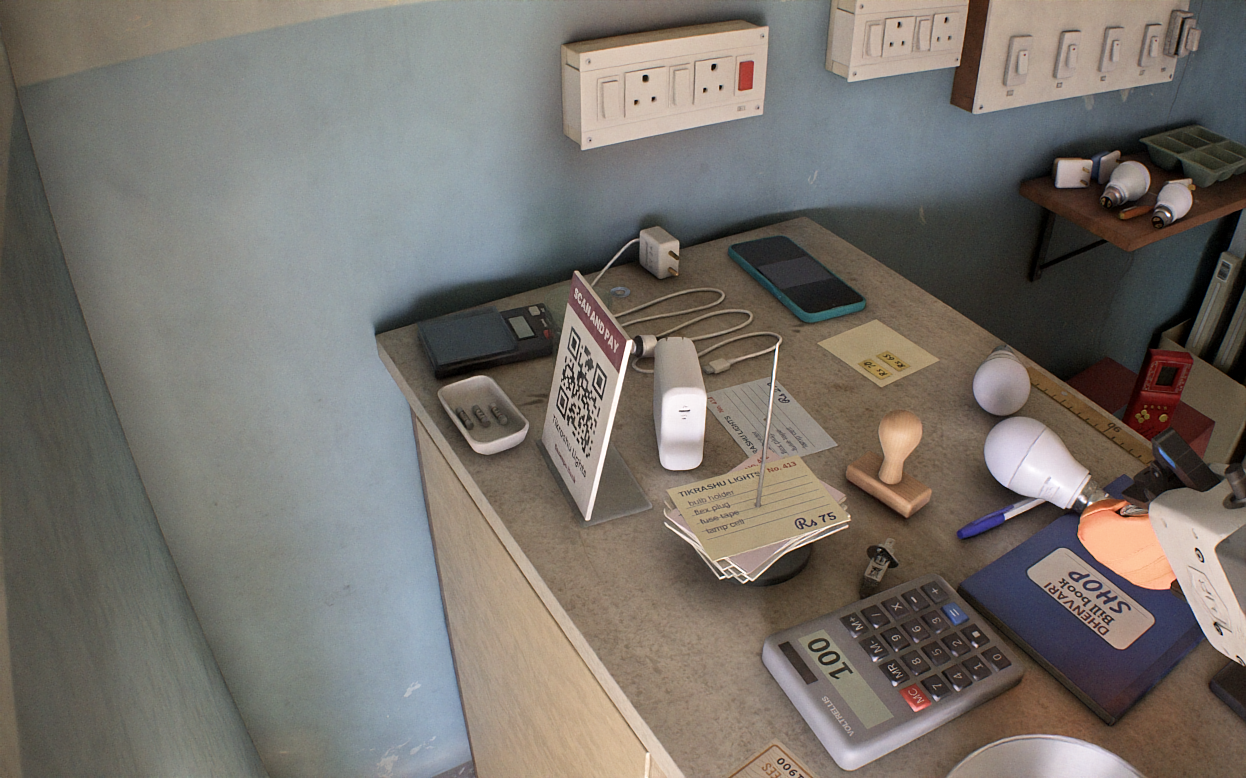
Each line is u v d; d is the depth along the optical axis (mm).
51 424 420
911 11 990
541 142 902
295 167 791
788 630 586
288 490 963
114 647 391
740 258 998
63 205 701
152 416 840
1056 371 1681
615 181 970
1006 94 1139
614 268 999
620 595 636
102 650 360
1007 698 559
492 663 957
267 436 917
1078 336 1660
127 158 711
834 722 528
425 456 931
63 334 573
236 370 863
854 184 1149
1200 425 1520
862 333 898
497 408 787
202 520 927
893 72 1024
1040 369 850
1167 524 436
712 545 622
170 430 857
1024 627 593
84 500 452
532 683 834
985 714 550
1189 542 416
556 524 692
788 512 647
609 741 684
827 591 637
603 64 841
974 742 534
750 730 548
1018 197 1340
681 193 1021
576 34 858
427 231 891
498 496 716
